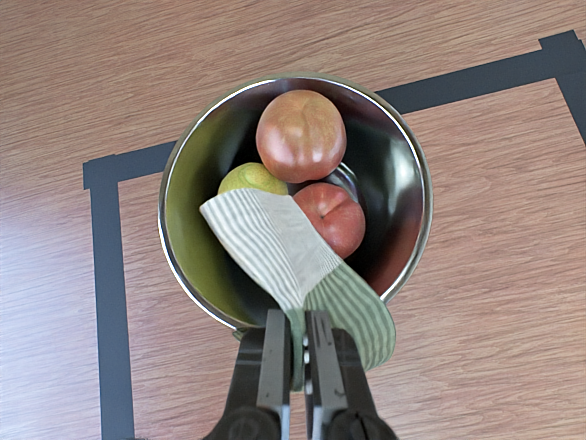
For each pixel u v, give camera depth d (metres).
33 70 0.462
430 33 0.390
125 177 0.406
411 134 0.260
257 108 0.311
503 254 0.328
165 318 0.363
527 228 0.330
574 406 0.295
